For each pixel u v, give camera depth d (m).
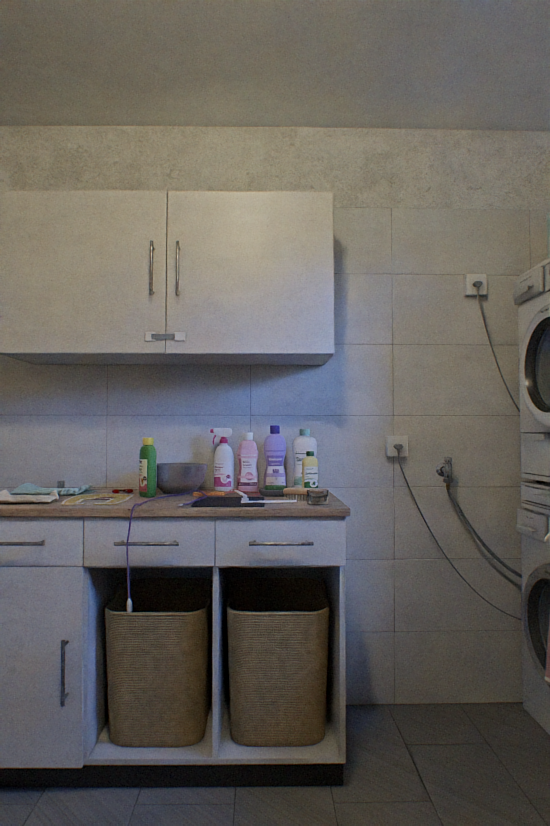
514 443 2.268
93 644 1.717
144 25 1.712
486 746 1.915
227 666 2.110
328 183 2.291
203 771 1.696
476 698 2.230
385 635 2.233
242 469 2.141
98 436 2.240
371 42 1.789
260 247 1.952
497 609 2.244
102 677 1.812
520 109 2.156
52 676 1.634
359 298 2.277
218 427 2.249
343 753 1.661
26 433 2.236
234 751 1.693
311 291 1.949
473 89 2.033
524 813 1.568
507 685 2.234
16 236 1.938
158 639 1.709
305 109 2.168
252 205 1.956
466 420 2.268
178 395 2.251
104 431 2.242
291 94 2.071
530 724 2.059
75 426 2.240
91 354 1.959
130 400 2.247
